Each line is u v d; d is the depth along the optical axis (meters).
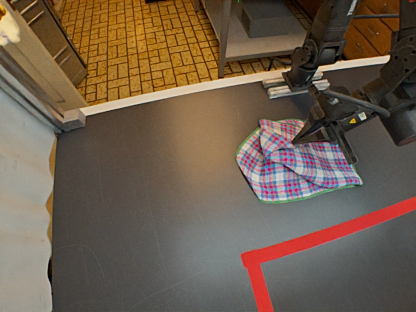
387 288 0.340
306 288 0.349
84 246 0.385
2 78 0.324
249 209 0.413
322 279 0.354
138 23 2.140
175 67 1.826
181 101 0.530
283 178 0.427
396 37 0.237
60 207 0.418
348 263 0.363
